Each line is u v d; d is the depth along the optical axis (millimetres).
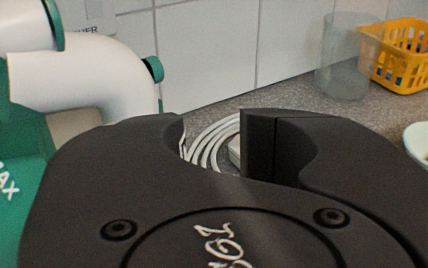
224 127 490
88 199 58
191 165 68
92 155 74
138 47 433
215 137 469
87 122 445
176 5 432
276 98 555
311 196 56
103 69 171
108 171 67
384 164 65
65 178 65
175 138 105
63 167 69
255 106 537
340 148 72
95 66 168
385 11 654
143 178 64
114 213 54
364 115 517
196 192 59
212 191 59
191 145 459
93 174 66
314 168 65
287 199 55
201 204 55
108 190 60
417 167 63
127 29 414
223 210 53
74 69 161
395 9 668
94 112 444
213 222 51
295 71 601
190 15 448
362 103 543
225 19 478
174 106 505
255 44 527
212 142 462
